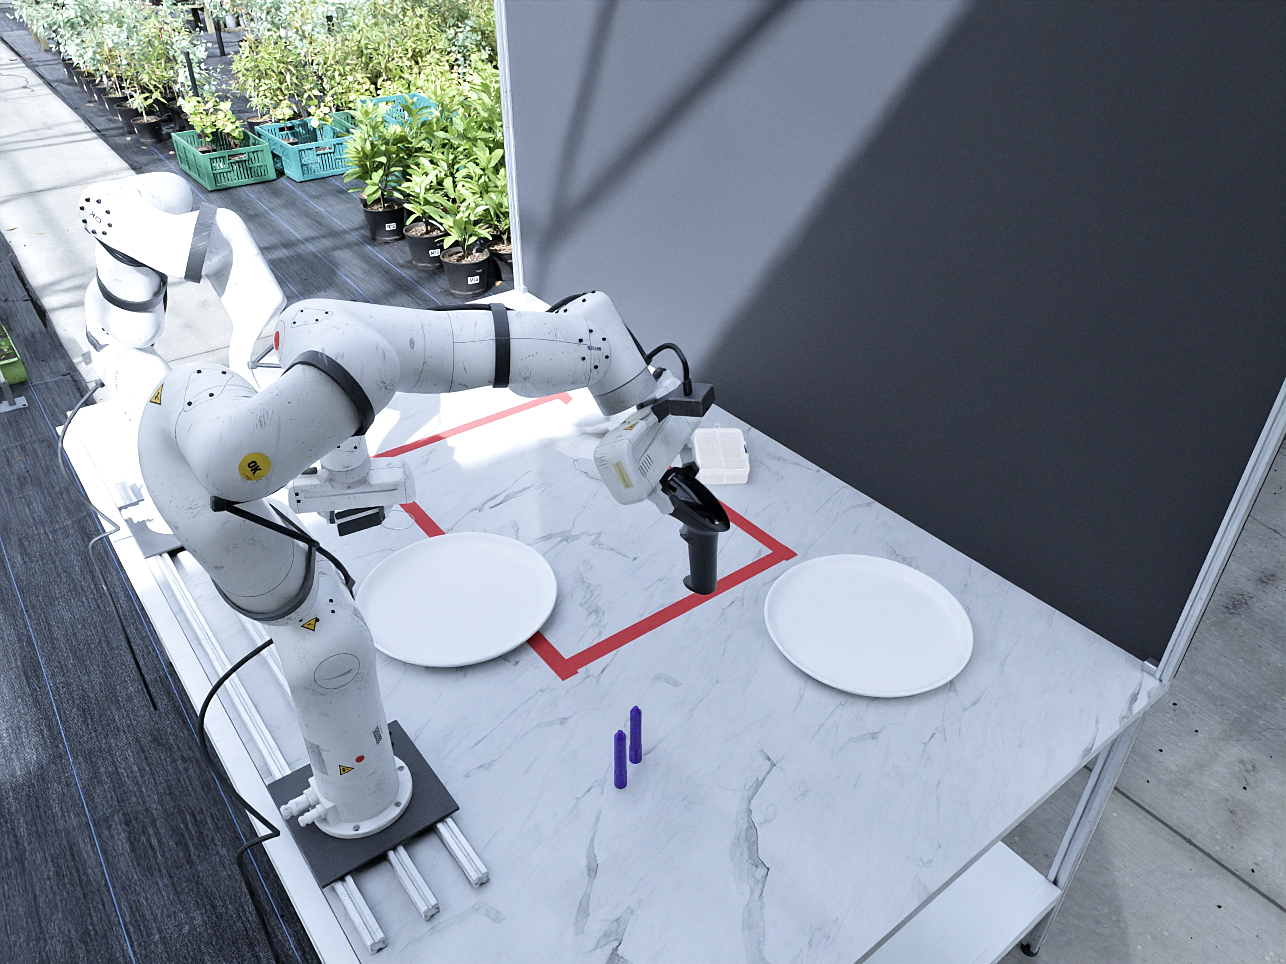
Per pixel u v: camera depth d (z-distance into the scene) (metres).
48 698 2.330
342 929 1.083
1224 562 1.276
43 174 5.888
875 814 1.208
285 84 6.271
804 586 1.559
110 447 1.910
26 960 1.789
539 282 2.511
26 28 10.227
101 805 2.075
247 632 1.472
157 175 1.378
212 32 10.032
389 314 0.904
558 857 1.153
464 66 7.063
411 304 4.308
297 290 4.428
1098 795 1.542
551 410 2.008
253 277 1.372
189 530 0.865
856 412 1.741
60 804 2.076
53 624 2.547
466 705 1.353
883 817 1.204
